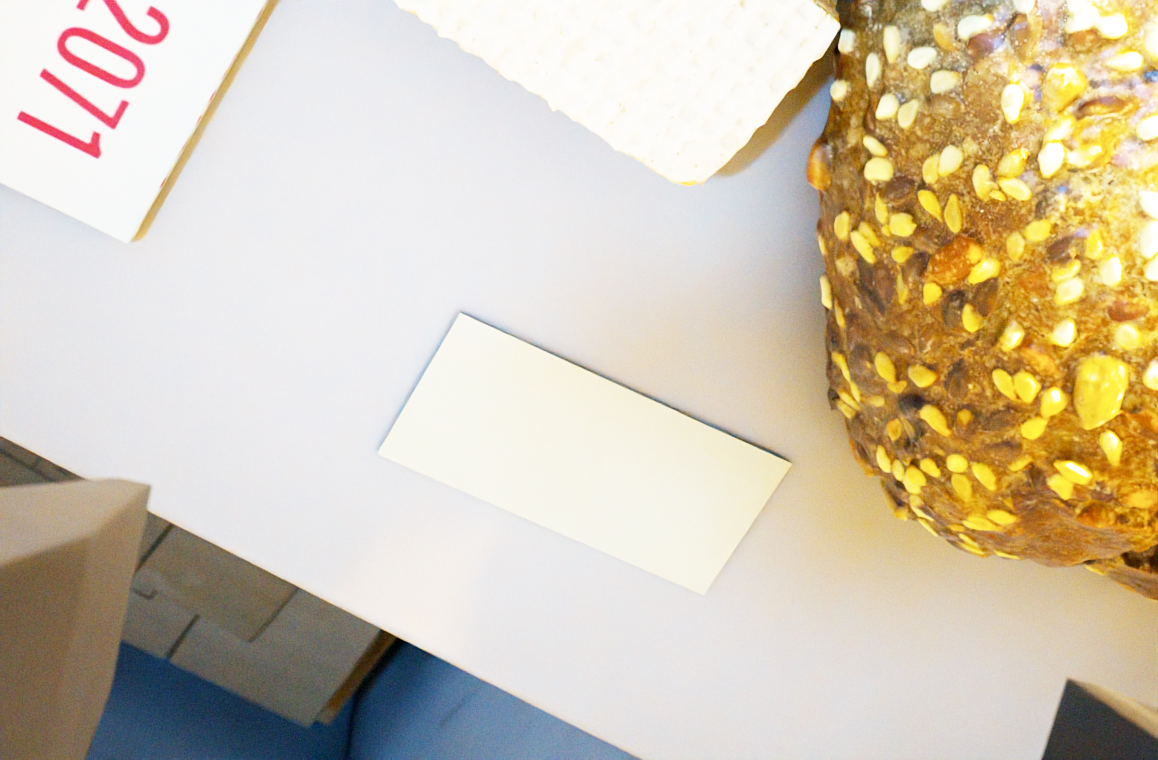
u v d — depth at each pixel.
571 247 0.261
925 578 0.284
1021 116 0.221
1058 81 0.218
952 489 0.245
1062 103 0.219
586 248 0.262
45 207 0.256
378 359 0.266
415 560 0.278
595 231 0.261
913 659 0.289
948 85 0.224
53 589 0.070
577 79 0.236
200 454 0.270
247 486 0.273
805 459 0.275
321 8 0.247
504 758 1.040
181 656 1.133
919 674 0.290
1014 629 0.288
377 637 1.192
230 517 0.274
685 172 0.242
